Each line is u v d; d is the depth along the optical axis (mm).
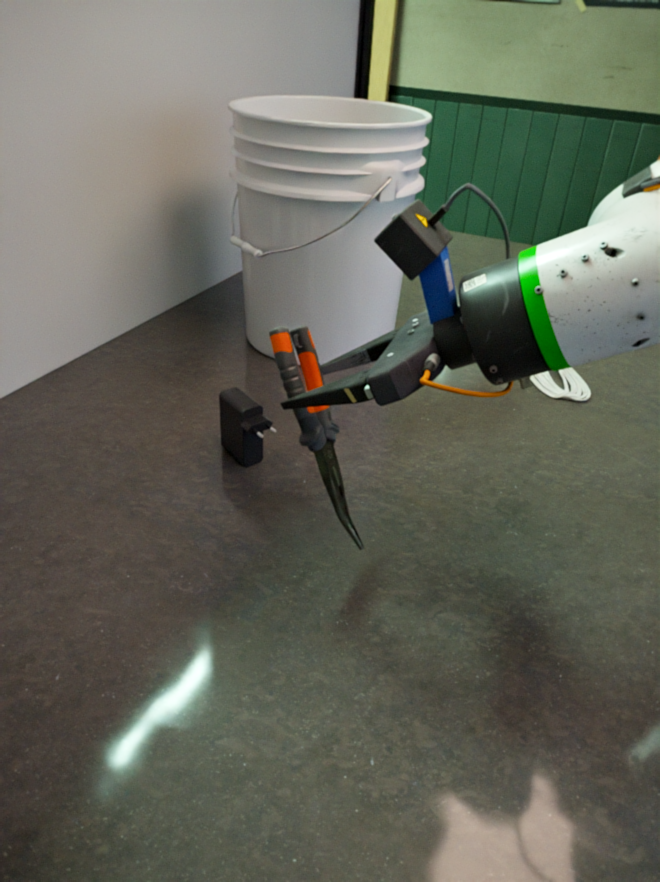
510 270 537
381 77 2668
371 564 721
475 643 638
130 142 1063
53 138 927
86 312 1076
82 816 485
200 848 471
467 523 787
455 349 579
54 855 462
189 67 1141
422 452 908
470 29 2537
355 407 1000
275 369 1089
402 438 935
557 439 955
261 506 793
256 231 1018
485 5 2479
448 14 2546
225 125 1277
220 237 1364
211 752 532
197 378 1050
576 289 502
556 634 653
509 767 535
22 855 461
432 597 685
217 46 1193
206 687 581
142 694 572
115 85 1003
